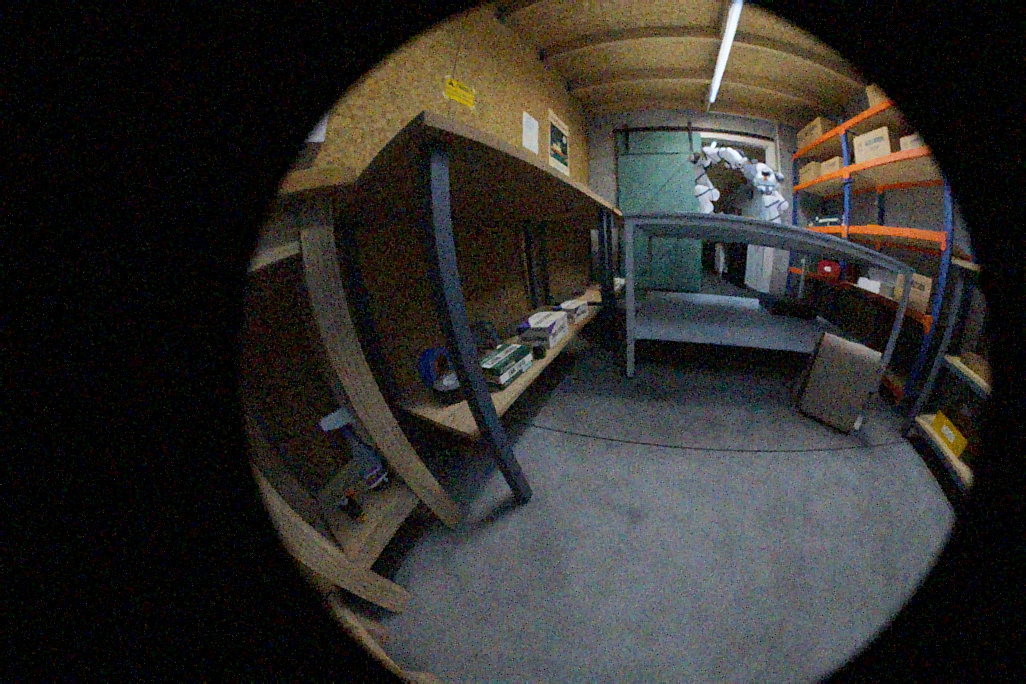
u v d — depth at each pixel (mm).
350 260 344
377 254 470
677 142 1802
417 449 694
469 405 419
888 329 896
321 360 286
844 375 657
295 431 218
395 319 594
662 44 711
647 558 443
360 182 188
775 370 1199
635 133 1864
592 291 1897
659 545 472
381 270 501
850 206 931
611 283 1475
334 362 212
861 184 879
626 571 415
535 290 1426
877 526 305
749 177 1128
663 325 1238
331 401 356
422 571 327
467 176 382
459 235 822
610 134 1916
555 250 1768
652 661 215
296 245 103
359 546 190
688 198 2100
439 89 369
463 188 450
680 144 1795
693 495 596
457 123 192
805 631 174
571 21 459
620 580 395
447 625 225
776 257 2163
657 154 1923
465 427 475
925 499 249
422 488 394
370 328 455
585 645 252
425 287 708
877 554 234
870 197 899
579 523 537
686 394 1054
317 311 170
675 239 2340
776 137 1463
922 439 462
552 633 271
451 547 417
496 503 573
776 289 2332
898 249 771
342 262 349
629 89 1401
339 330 218
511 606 315
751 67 739
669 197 2142
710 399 1007
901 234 532
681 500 586
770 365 1256
